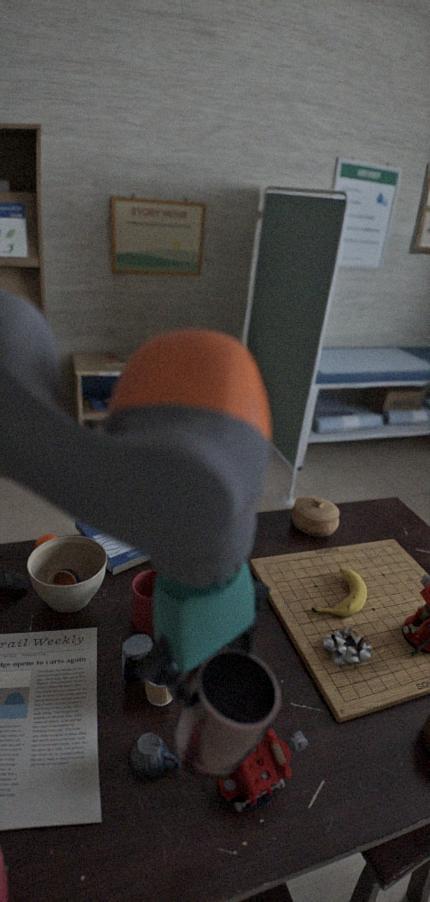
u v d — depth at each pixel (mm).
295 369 2671
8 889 599
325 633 1035
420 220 3293
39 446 314
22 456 321
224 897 608
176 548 333
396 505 1543
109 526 326
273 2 2423
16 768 734
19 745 771
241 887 618
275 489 2962
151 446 301
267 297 2947
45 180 2541
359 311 3490
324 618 1072
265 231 2919
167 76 2469
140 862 635
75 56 2292
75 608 1042
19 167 2453
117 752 790
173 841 666
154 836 671
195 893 608
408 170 3112
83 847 645
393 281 3462
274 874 635
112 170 2618
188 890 611
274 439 2972
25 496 2673
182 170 2724
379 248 3303
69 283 2818
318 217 2365
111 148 2565
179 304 3068
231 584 442
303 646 1000
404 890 1204
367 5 2563
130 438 306
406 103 2892
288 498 2838
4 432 323
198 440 313
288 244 2664
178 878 622
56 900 593
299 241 2551
